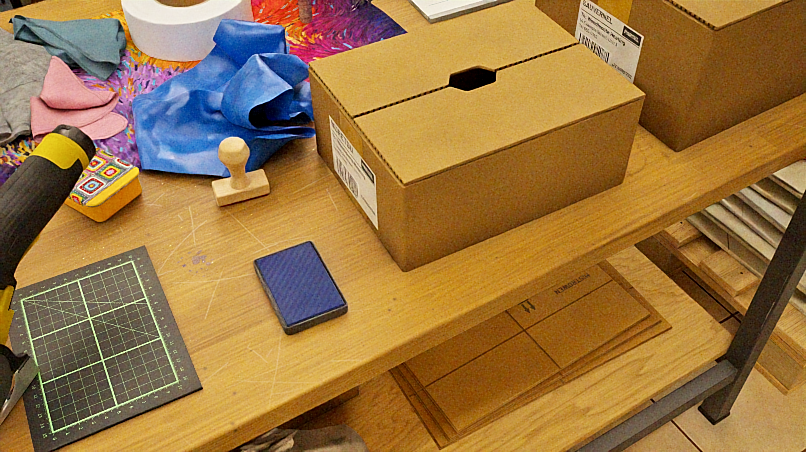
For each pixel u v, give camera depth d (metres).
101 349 0.676
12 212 0.604
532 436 1.308
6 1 2.341
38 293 0.720
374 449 1.294
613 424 1.548
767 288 1.282
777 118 0.898
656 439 1.525
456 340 1.418
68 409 0.635
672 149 0.860
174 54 0.970
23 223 0.610
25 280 0.736
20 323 0.696
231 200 0.796
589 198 0.808
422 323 0.698
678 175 0.832
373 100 0.736
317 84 0.772
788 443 1.517
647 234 0.803
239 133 0.877
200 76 0.954
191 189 0.821
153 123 0.858
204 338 0.688
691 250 1.702
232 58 0.939
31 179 0.622
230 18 0.969
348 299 0.718
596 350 1.410
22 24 0.997
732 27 0.761
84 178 0.787
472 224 0.740
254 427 0.642
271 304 0.708
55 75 0.912
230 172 0.784
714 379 1.405
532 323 1.443
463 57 0.785
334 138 0.781
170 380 0.654
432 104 0.732
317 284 0.714
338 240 0.769
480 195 0.718
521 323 1.443
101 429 0.623
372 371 0.685
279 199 0.810
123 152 0.861
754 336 1.351
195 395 0.648
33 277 0.738
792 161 0.882
